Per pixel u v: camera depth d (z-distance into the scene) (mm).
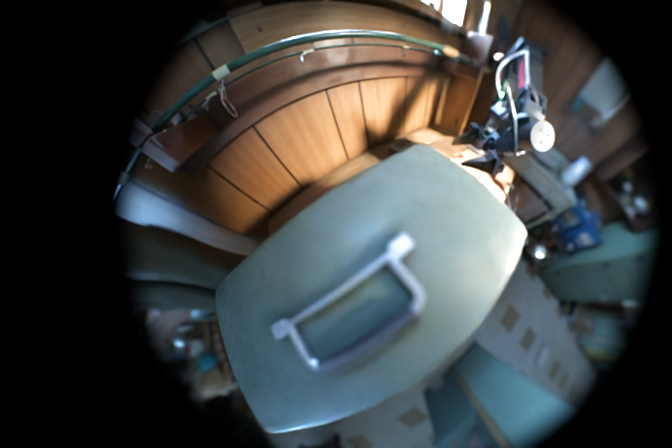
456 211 102
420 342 58
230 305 57
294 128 221
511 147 184
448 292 73
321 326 63
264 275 77
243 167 180
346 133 337
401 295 74
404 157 136
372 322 66
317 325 63
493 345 578
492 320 698
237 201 208
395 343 58
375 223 99
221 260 124
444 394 352
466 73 224
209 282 93
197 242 85
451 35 160
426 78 313
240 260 176
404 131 494
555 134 394
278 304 67
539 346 418
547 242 733
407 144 372
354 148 404
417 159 134
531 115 122
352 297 74
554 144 440
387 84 272
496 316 708
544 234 854
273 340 51
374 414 337
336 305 71
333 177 389
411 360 51
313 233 96
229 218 207
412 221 99
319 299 72
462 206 104
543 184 511
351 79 197
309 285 77
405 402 405
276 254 87
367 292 76
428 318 65
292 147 252
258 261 83
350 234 95
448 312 66
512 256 79
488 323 692
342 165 416
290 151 255
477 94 497
